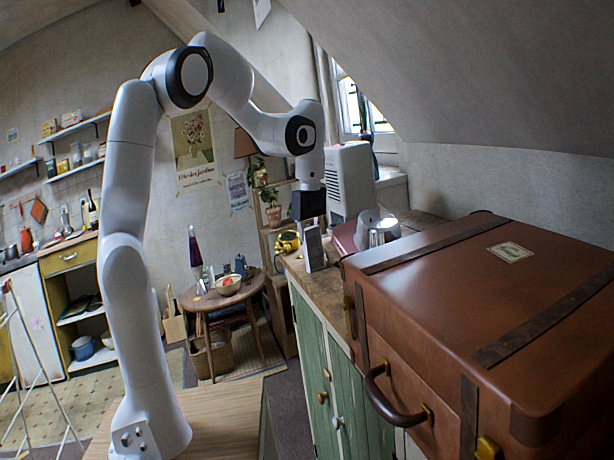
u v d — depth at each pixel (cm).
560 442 27.9
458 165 132.2
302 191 117.9
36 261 278.0
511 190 107.5
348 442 107.9
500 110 95.7
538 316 39.1
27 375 278.6
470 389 35.7
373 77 140.9
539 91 77.0
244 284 271.5
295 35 250.4
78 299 332.6
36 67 299.6
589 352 30.6
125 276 67.8
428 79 113.6
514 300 44.3
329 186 142.8
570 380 28.6
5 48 281.4
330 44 144.9
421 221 148.0
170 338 335.5
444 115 122.6
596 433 30.2
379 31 113.1
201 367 266.8
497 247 60.4
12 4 218.4
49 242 313.8
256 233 384.6
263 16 70.0
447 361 40.0
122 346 75.7
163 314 367.9
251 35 242.6
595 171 74.5
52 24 297.9
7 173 284.6
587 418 29.0
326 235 281.7
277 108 290.3
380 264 65.7
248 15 240.3
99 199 309.0
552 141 85.4
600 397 29.3
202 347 289.3
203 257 372.9
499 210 114.7
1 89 288.7
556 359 31.9
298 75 254.5
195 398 101.5
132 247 70.1
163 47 337.4
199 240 369.9
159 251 360.2
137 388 77.6
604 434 31.0
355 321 69.2
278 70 250.5
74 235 284.0
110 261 67.2
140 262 70.4
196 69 76.3
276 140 110.7
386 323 55.4
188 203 362.9
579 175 80.1
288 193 388.6
